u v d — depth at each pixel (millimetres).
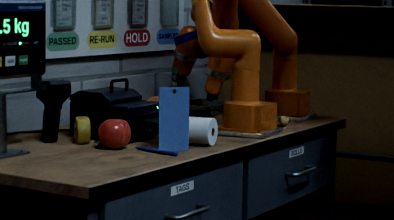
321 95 3256
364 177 3196
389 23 3096
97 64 2847
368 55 3148
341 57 3202
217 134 2372
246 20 3389
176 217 2054
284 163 2597
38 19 2188
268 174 2513
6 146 2160
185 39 2916
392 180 3141
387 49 3109
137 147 2262
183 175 2127
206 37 2505
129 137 2264
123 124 2249
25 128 2578
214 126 2348
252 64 2532
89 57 2809
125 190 1912
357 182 3212
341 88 3213
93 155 2172
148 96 3106
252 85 2539
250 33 2535
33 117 2605
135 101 2450
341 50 3199
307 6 3253
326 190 2954
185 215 2072
